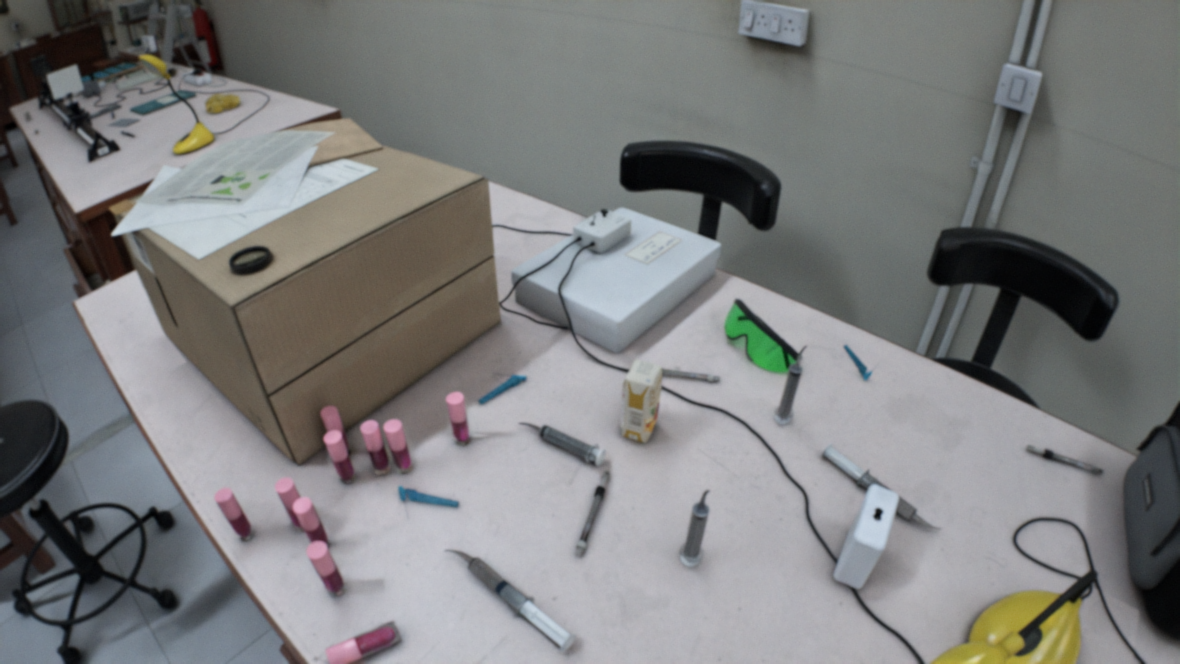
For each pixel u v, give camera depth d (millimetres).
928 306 1584
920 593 608
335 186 833
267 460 759
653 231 1108
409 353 850
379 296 766
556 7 1911
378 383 820
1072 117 1128
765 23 1466
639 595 623
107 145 1740
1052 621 514
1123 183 1110
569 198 2305
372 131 2973
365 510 704
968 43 1209
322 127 1035
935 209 1451
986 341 1327
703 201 1574
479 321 951
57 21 5600
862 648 564
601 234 1027
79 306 1044
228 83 2383
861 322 1751
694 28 1648
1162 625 514
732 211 1871
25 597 1280
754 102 1646
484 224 877
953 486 723
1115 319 1244
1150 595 547
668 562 655
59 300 2653
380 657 561
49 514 1272
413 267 797
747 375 897
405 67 2564
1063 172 1195
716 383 883
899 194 1498
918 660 547
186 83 2474
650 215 2093
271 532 671
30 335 2418
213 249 700
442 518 699
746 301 1045
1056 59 1096
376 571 639
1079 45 1049
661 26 1711
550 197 2369
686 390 872
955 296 1517
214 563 1577
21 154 4712
